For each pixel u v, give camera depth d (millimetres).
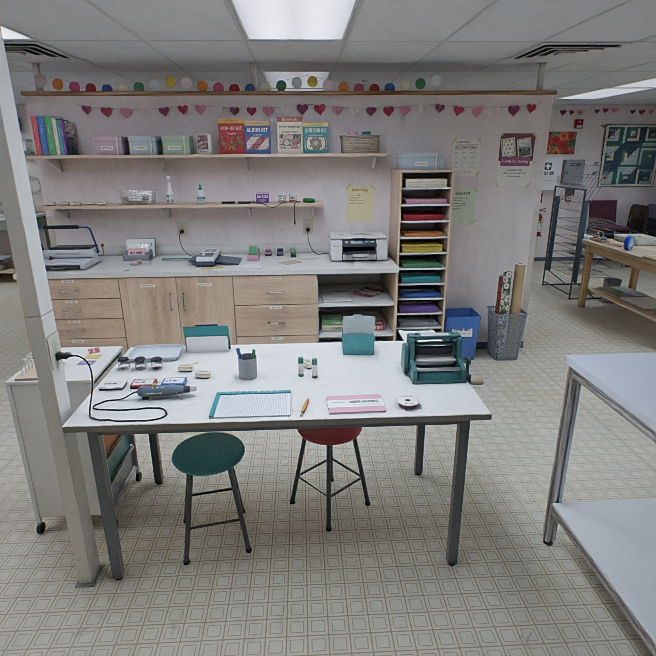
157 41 3086
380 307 4407
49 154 3705
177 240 4163
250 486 2718
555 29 2856
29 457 2265
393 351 2495
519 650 1814
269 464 2908
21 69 4060
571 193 5983
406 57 3667
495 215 4222
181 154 3754
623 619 1931
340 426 1949
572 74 4540
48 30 2792
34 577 2143
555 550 2267
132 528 2419
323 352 2489
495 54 3577
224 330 2465
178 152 3748
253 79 3849
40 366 1795
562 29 2857
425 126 3976
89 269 3669
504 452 3008
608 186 7899
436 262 3986
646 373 1880
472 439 3146
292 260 3916
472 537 2347
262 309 3709
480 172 4107
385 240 3834
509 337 4291
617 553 1937
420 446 2739
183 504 2582
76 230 4099
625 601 1733
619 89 5710
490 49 3400
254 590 2071
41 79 3739
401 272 4135
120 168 3966
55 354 1817
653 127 7639
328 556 2243
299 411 1923
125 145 3783
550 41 3160
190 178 4015
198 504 2581
